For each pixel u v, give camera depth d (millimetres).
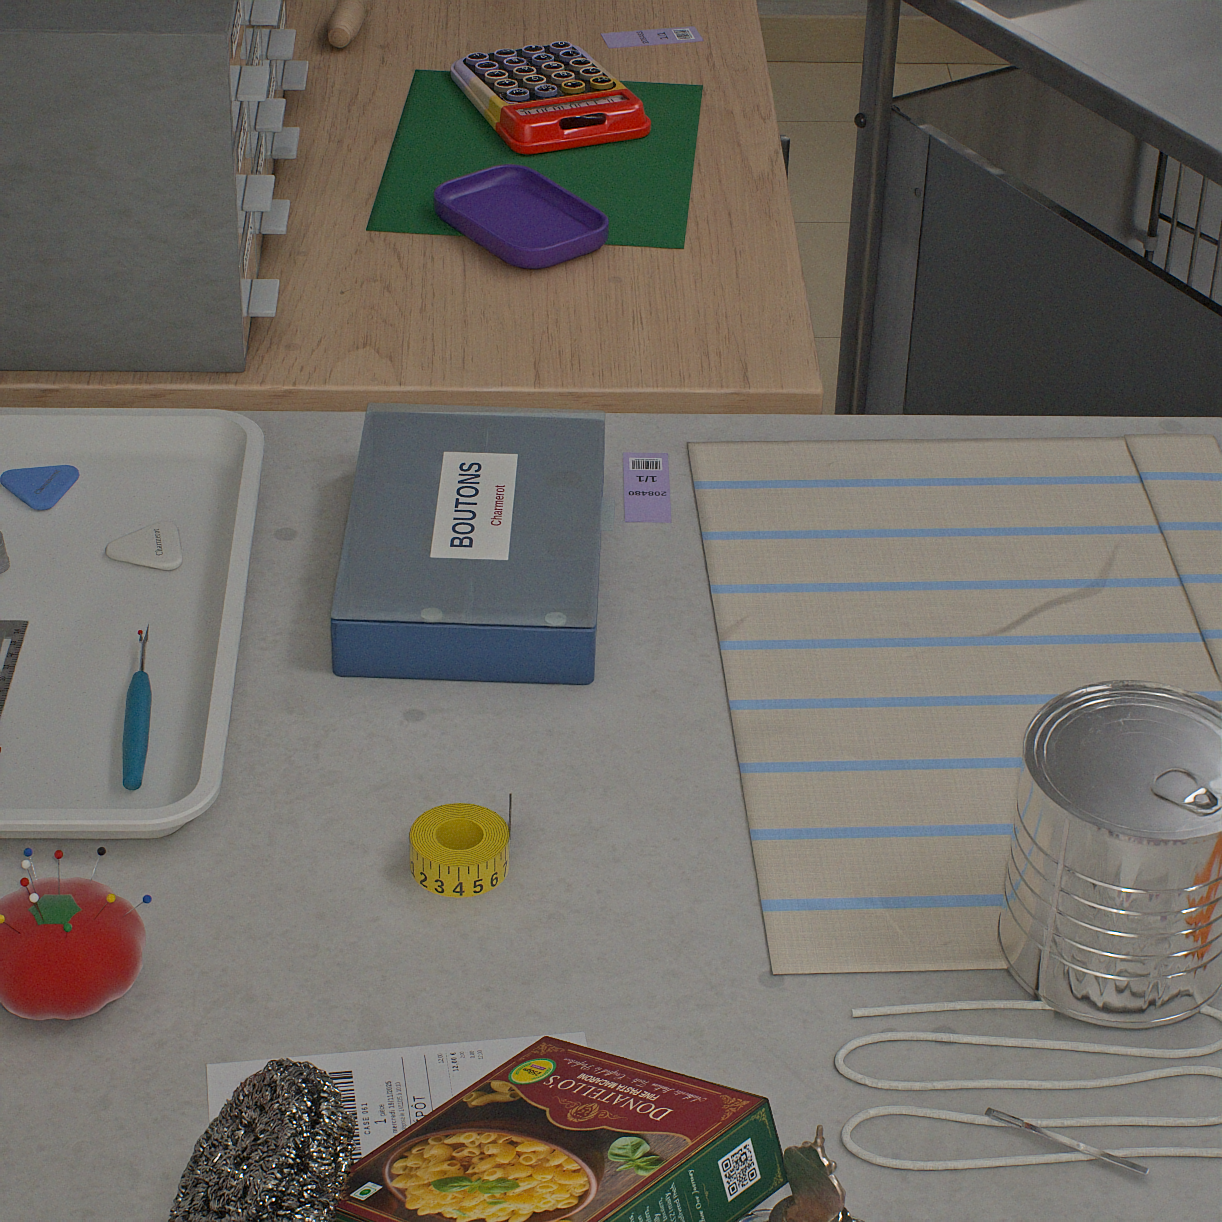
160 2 1602
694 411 1697
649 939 1297
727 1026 1252
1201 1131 1208
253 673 1452
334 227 1840
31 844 1339
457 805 1342
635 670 1462
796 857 1343
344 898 1314
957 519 1579
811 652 1475
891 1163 1185
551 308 1762
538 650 1438
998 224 2178
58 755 1389
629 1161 1081
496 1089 1161
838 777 1393
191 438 1605
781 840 1353
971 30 2135
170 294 1659
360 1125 1198
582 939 1296
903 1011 1260
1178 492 1604
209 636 1466
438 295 1771
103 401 1681
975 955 1291
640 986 1272
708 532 1563
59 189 1619
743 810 1373
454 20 2104
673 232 1844
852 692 1448
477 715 1428
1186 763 1230
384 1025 1247
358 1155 1184
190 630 1475
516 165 1879
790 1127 1204
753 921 1309
